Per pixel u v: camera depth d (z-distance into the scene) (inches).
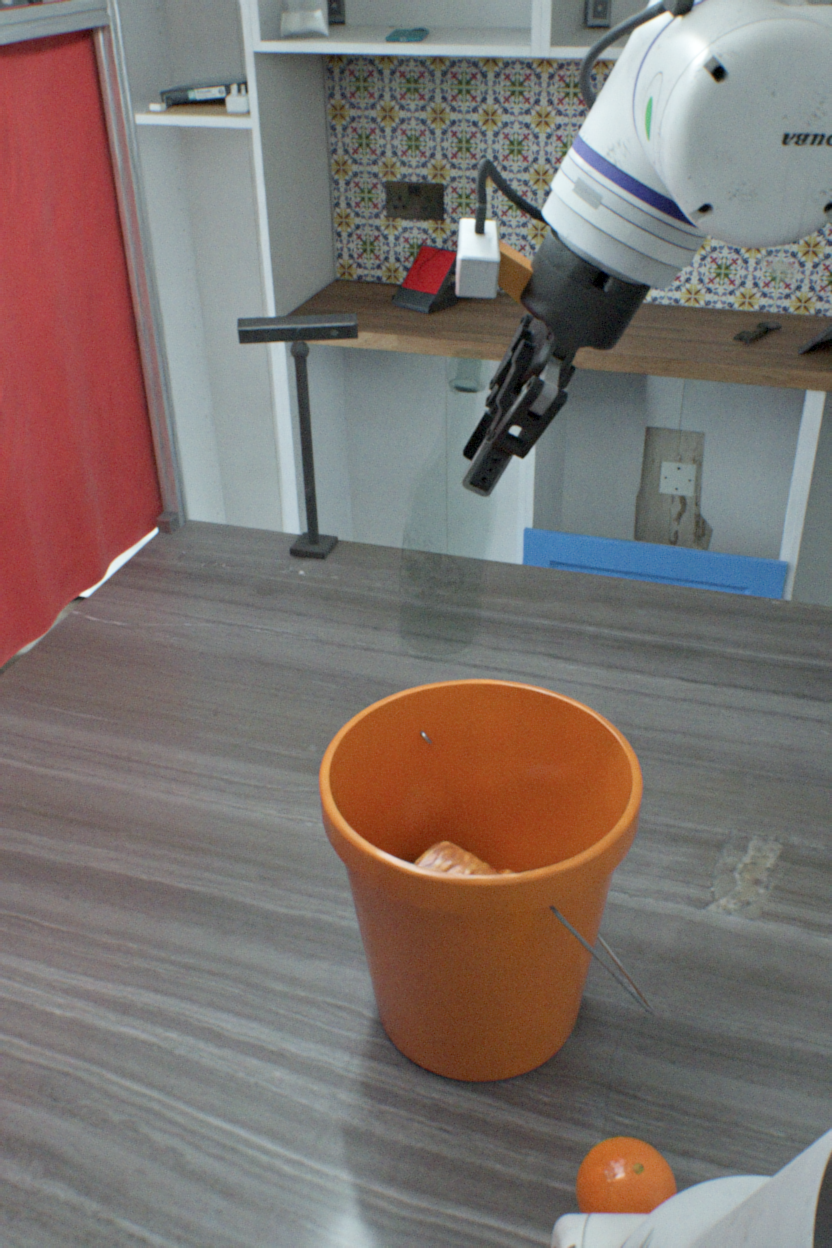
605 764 40.18
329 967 45.23
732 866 49.53
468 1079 40.52
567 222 28.09
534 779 43.18
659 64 23.49
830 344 99.59
